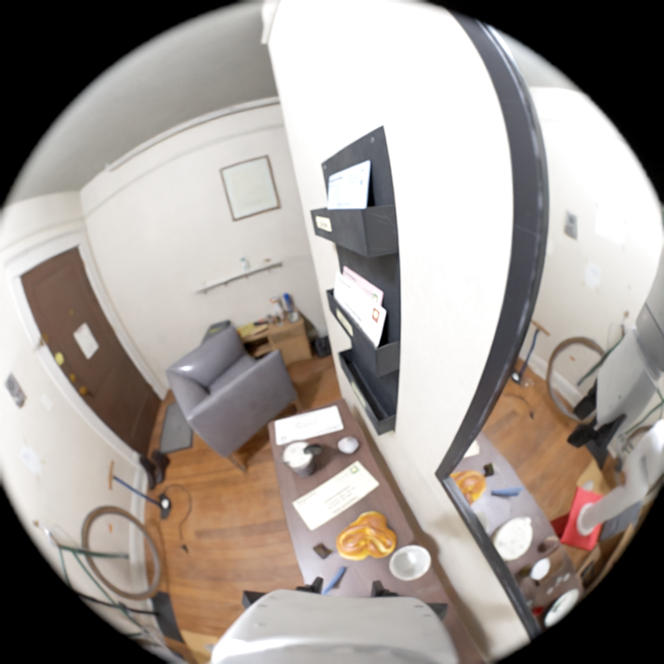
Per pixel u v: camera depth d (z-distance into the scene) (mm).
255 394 1275
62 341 817
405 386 387
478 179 112
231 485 1335
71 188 577
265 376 1299
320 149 355
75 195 704
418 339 297
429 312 251
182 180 1303
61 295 810
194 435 1736
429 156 142
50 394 592
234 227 1732
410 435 425
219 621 424
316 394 1968
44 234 450
